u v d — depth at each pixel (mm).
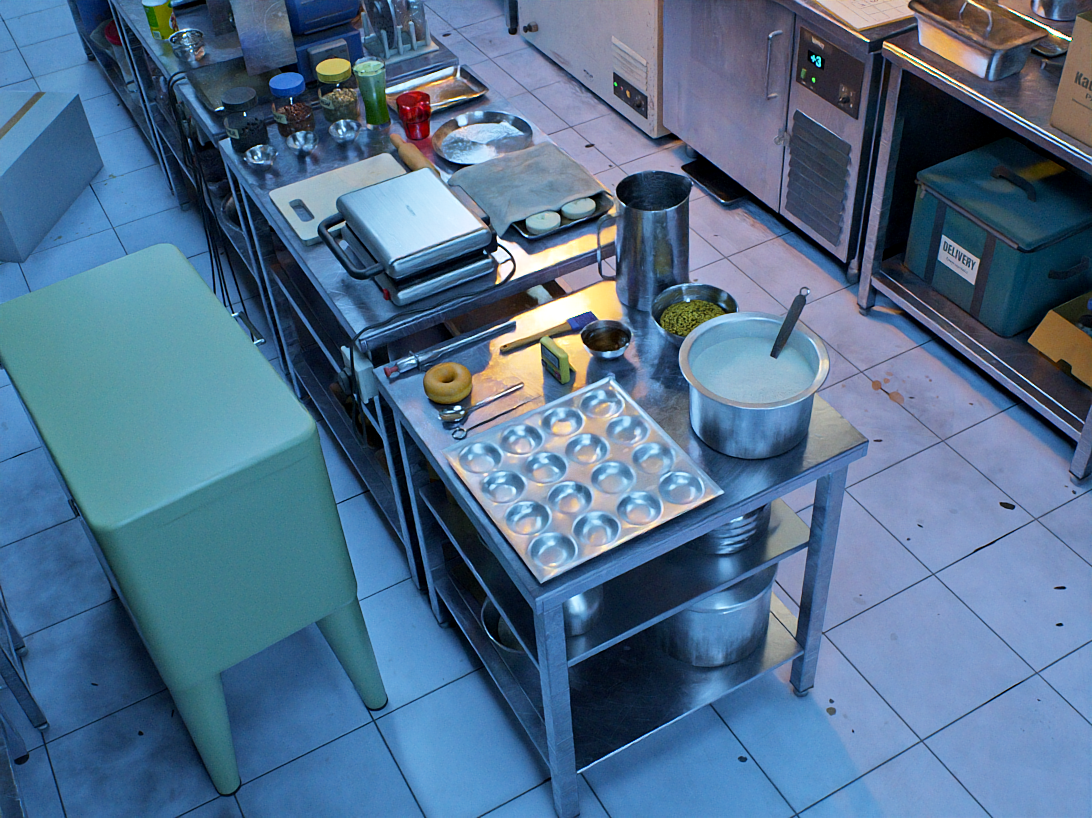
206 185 3362
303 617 2414
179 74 3227
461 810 2553
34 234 4175
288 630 2411
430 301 2441
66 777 2667
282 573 2310
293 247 2612
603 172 4322
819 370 2074
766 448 2104
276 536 2245
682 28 3925
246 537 2204
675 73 4068
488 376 2339
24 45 5364
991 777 2534
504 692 2535
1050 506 3063
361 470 3080
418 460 2506
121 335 2387
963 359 3485
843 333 3600
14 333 2412
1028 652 2752
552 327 2422
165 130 4005
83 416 2218
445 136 2898
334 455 3355
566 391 2294
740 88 3761
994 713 2644
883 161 3288
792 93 3543
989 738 2601
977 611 2843
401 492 2714
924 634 2805
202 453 2128
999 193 3243
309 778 2630
